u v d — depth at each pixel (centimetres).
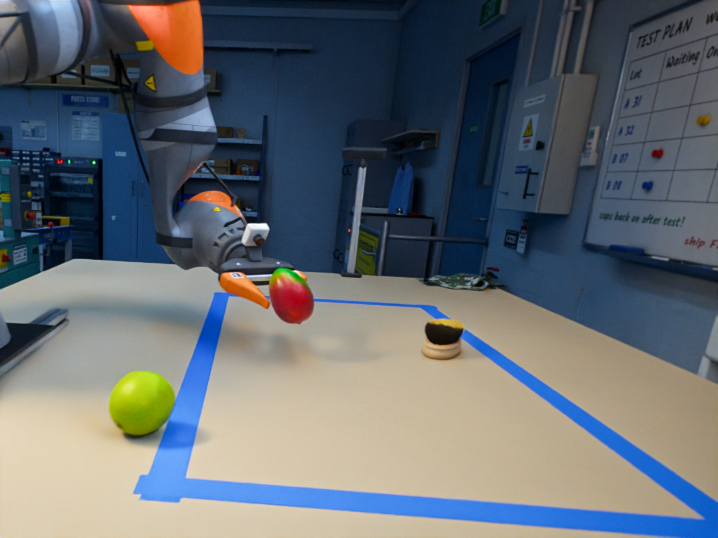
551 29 280.4
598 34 240.1
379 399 76.7
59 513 47.6
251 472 55.8
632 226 208.1
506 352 102.6
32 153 646.4
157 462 56.9
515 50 328.4
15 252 291.1
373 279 178.0
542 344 109.3
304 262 671.6
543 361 98.0
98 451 58.6
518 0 319.9
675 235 186.5
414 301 145.7
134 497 50.5
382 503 51.3
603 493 55.0
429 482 55.5
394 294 154.2
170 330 106.8
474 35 384.7
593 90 238.9
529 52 302.3
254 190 654.5
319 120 629.1
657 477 58.6
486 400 78.2
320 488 53.5
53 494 50.4
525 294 289.0
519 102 276.5
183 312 121.7
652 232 197.4
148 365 86.3
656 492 55.6
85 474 54.0
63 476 53.5
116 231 633.6
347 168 569.2
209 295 141.1
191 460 57.7
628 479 57.9
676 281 186.7
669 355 187.6
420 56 516.7
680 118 187.7
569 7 254.6
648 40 206.1
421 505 51.3
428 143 467.1
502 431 68.2
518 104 277.5
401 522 48.6
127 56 627.6
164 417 61.0
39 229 336.0
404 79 570.6
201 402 72.8
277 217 660.4
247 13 602.4
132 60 606.4
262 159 641.8
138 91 97.7
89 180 612.8
